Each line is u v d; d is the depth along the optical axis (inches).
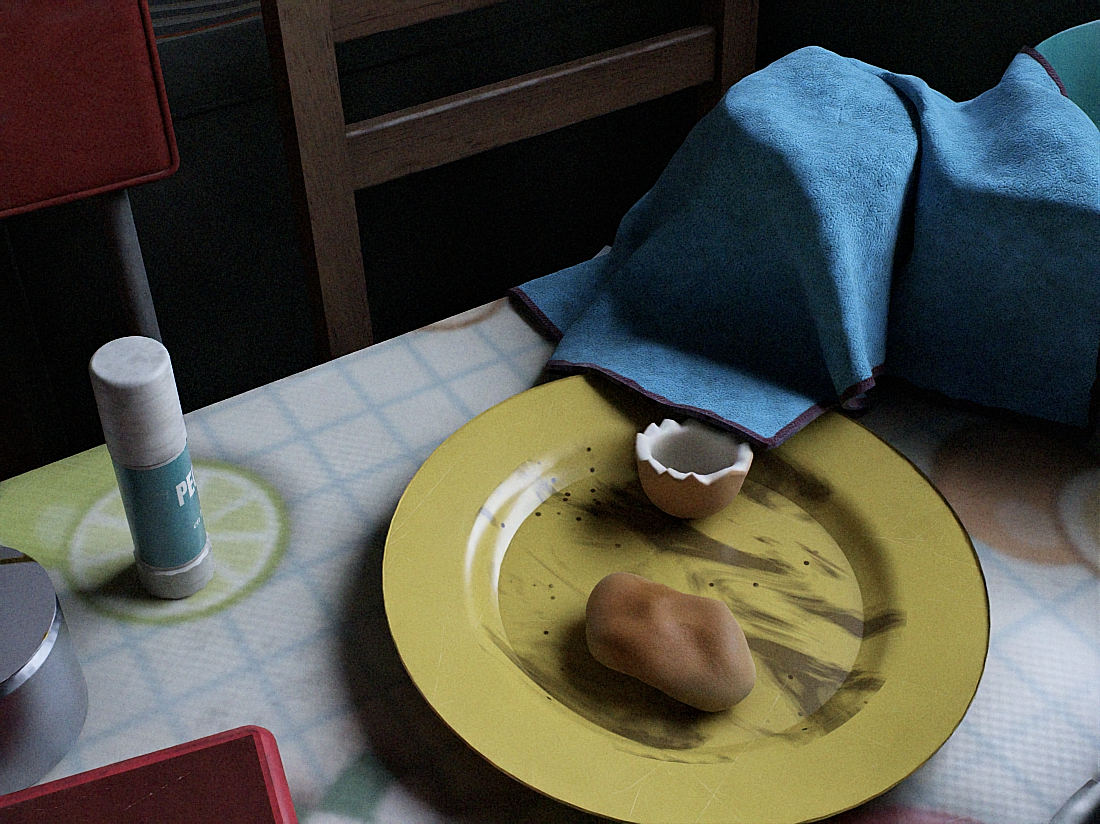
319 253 36.66
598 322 21.61
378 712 16.62
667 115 53.23
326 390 21.06
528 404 19.91
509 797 15.79
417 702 16.75
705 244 21.11
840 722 16.07
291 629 17.54
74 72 30.00
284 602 17.87
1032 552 18.93
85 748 16.12
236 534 18.75
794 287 20.85
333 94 34.53
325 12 33.30
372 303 50.56
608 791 15.13
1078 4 41.89
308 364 50.44
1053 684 17.24
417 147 37.04
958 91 47.23
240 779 14.78
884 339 20.47
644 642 16.41
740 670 16.34
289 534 18.78
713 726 16.42
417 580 17.37
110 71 30.37
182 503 16.90
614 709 16.57
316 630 17.54
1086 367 20.71
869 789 15.19
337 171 35.71
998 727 16.72
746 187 20.46
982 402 21.11
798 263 20.03
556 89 38.70
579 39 48.89
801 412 19.42
